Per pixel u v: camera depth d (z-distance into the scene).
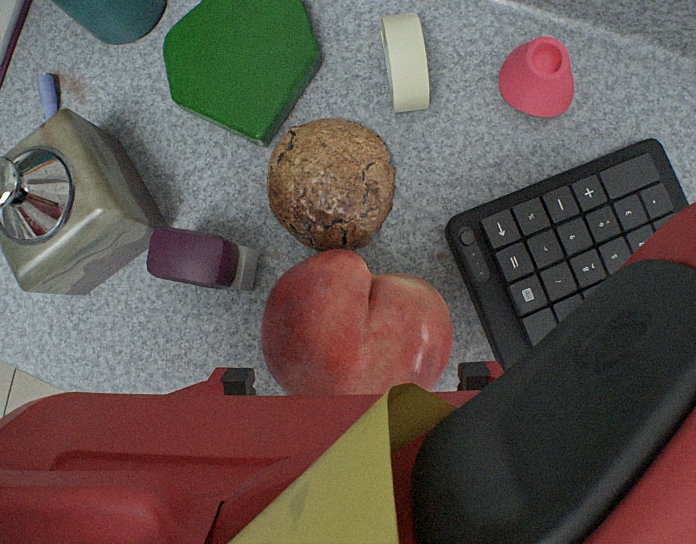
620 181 0.291
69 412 0.146
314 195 0.300
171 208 0.338
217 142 0.337
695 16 0.271
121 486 0.093
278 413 0.147
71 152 0.271
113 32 0.329
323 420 0.142
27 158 0.264
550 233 0.290
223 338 0.329
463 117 0.322
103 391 0.335
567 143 0.315
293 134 0.313
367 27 0.332
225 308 0.330
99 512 0.090
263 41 0.317
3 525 0.092
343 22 0.334
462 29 0.326
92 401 0.154
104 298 0.339
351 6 0.334
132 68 0.348
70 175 0.269
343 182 0.298
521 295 0.288
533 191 0.299
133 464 0.125
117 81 0.348
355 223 0.302
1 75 0.357
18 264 0.269
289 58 0.314
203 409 0.149
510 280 0.289
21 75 0.357
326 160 0.299
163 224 0.327
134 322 0.335
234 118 0.315
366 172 0.299
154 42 0.347
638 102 0.312
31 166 0.259
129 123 0.345
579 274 0.287
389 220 0.323
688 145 0.307
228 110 0.316
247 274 0.308
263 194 0.332
